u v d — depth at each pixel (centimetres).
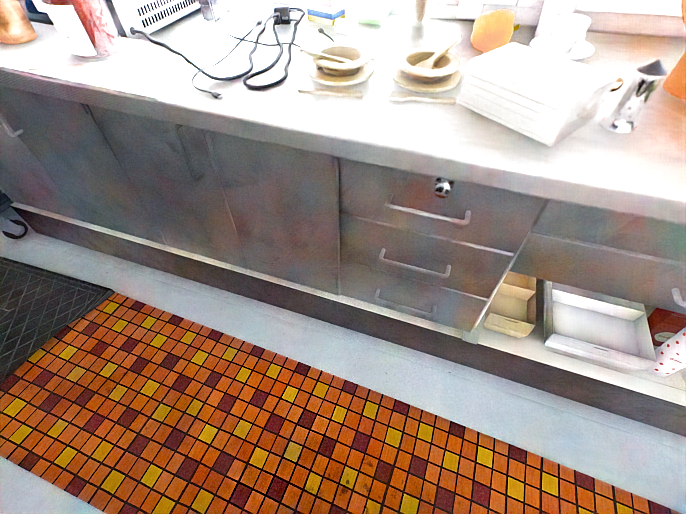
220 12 83.7
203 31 74.0
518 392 107.4
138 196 108.4
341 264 98.6
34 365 112.9
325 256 98.4
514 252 75.1
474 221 72.7
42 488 93.0
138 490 91.9
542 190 51.5
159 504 90.0
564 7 74.3
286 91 66.2
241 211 96.4
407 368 112.2
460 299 92.2
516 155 52.6
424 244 82.2
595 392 99.0
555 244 70.2
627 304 104.6
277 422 101.8
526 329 98.4
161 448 97.9
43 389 108.7
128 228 125.2
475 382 109.3
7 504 91.1
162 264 133.3
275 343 118.0
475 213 71.2
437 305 97.4
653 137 55.2
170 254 125.2
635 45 77.7
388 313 107.8
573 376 97.2
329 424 101.3
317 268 104.0
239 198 92.7
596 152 52.9
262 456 96.3
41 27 80.2
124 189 108.0
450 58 66.5
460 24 87.9
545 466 94.7
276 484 92.3
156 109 65.3
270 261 109.8
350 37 83.2
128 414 103.7
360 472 93.8
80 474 94.4
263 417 102.7
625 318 101.3
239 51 78.2
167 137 85.3
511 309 102.2
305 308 120.8
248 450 97.3
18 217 145.8
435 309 96.7
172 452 97.2
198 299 129.4
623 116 54.5
